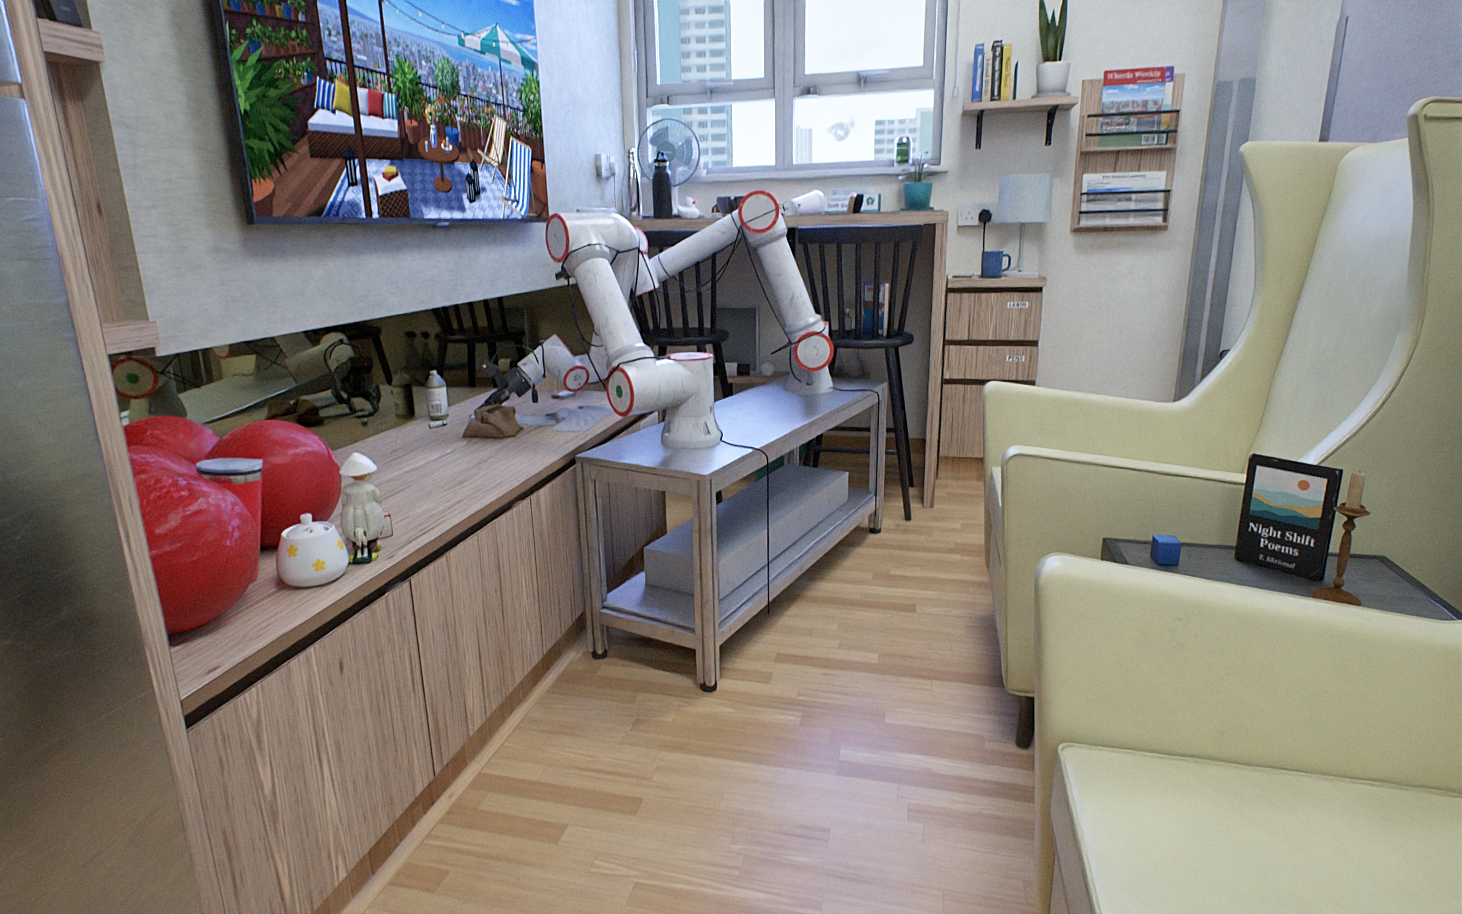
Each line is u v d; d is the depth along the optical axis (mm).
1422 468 1341
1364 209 1590
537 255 2897
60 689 721
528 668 1809
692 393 1962
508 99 2525
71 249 805
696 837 1465
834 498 2642
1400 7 1819
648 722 1810
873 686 1927
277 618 1141
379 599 1302
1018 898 1316
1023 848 1420
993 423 2101
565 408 2372
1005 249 3373
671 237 2935
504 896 1346
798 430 2170
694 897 1335
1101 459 1479
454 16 2226
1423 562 1376
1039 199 3092
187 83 1519
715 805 1545
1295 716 925
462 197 2302
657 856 1424
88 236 1406
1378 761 906
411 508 1583
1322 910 733
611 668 2036
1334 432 1396
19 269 675
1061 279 3348
